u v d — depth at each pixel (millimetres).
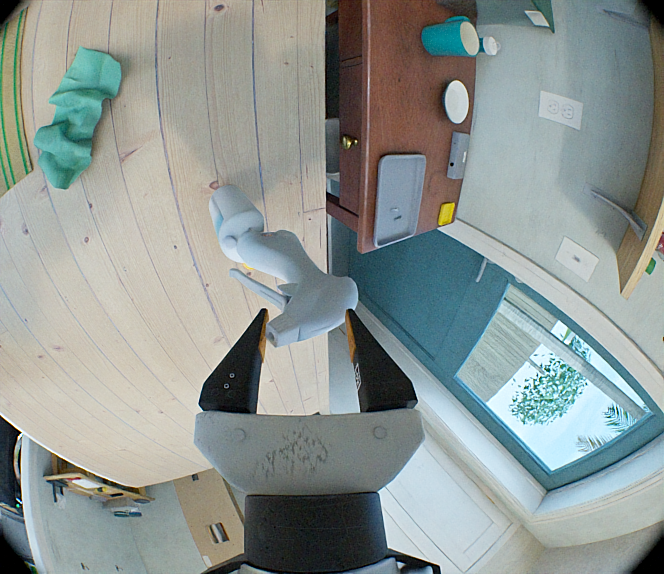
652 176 113
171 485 1178
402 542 671
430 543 634
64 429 301
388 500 868
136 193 257
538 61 257
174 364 445
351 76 383
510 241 559
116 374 364
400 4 236
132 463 526
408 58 320
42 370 230
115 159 212
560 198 385
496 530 587
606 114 184
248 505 60
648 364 189
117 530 576
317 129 356
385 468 74
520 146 427
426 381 1278
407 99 376
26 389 198
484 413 982
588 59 142
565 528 299
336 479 70
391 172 458
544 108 317
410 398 107
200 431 79
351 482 69
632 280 158
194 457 699
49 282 208
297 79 288
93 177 202
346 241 1667
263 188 368
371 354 132
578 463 450
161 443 555
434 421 1120
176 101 221
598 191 284
